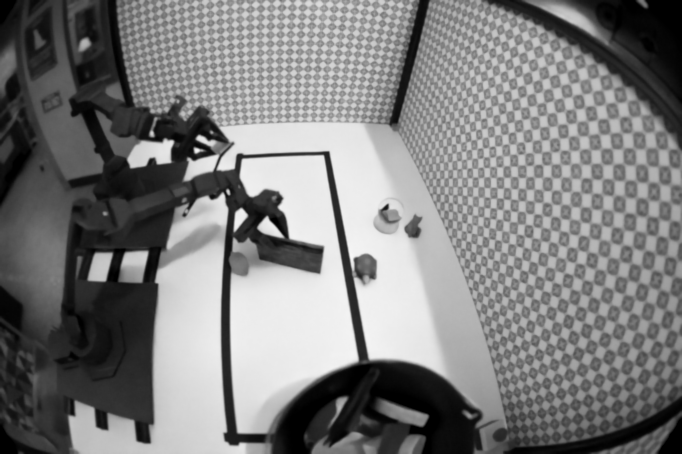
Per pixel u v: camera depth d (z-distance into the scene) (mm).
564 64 335
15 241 1302
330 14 806
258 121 1144
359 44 923
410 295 735
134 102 896
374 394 554
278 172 970
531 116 471
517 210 558
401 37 907
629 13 1465
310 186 944
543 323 459
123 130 419
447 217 882
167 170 876
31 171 1907
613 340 262
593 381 281
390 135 1200
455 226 836
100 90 432
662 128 150
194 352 565
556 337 413
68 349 390
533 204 504
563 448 263
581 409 284
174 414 454
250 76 964
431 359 625
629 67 169
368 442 383
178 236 759
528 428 417
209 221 808
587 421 253
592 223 344
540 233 486
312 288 719
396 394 511
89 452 276
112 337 491
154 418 431
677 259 141
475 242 733
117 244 665
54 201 1705
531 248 515
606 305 297
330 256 785
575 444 242
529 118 478
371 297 721
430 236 870
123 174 678
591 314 330
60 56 879
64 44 827
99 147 565
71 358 392
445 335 668
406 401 503
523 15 387
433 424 434
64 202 1722
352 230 850
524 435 420
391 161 1081
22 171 1885
